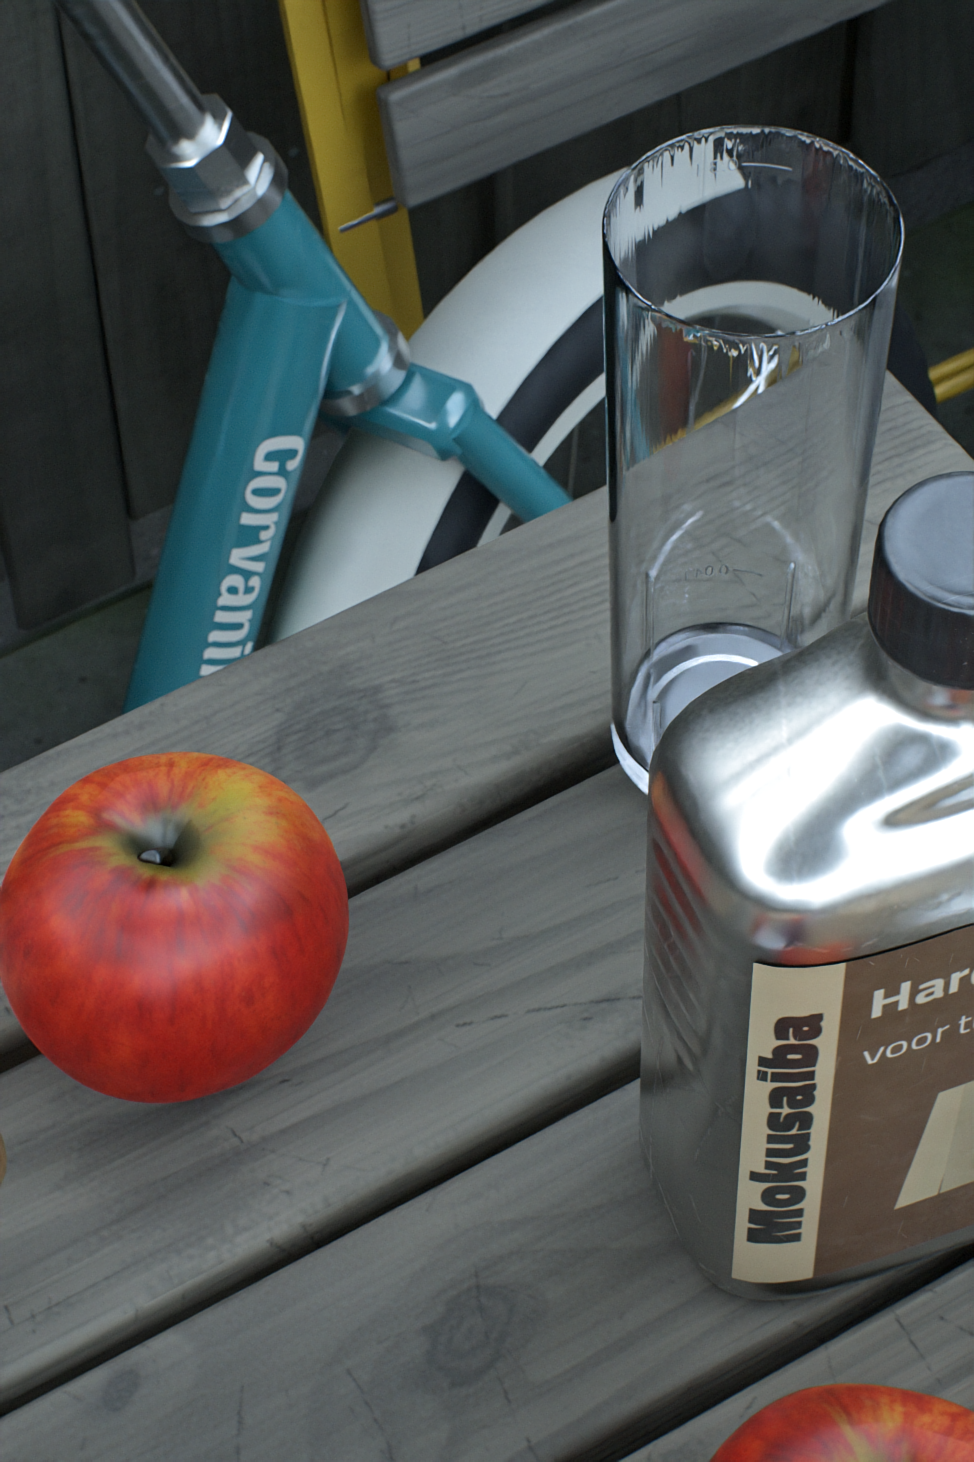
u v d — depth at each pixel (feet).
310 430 4.331
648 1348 2.371
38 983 2.377
